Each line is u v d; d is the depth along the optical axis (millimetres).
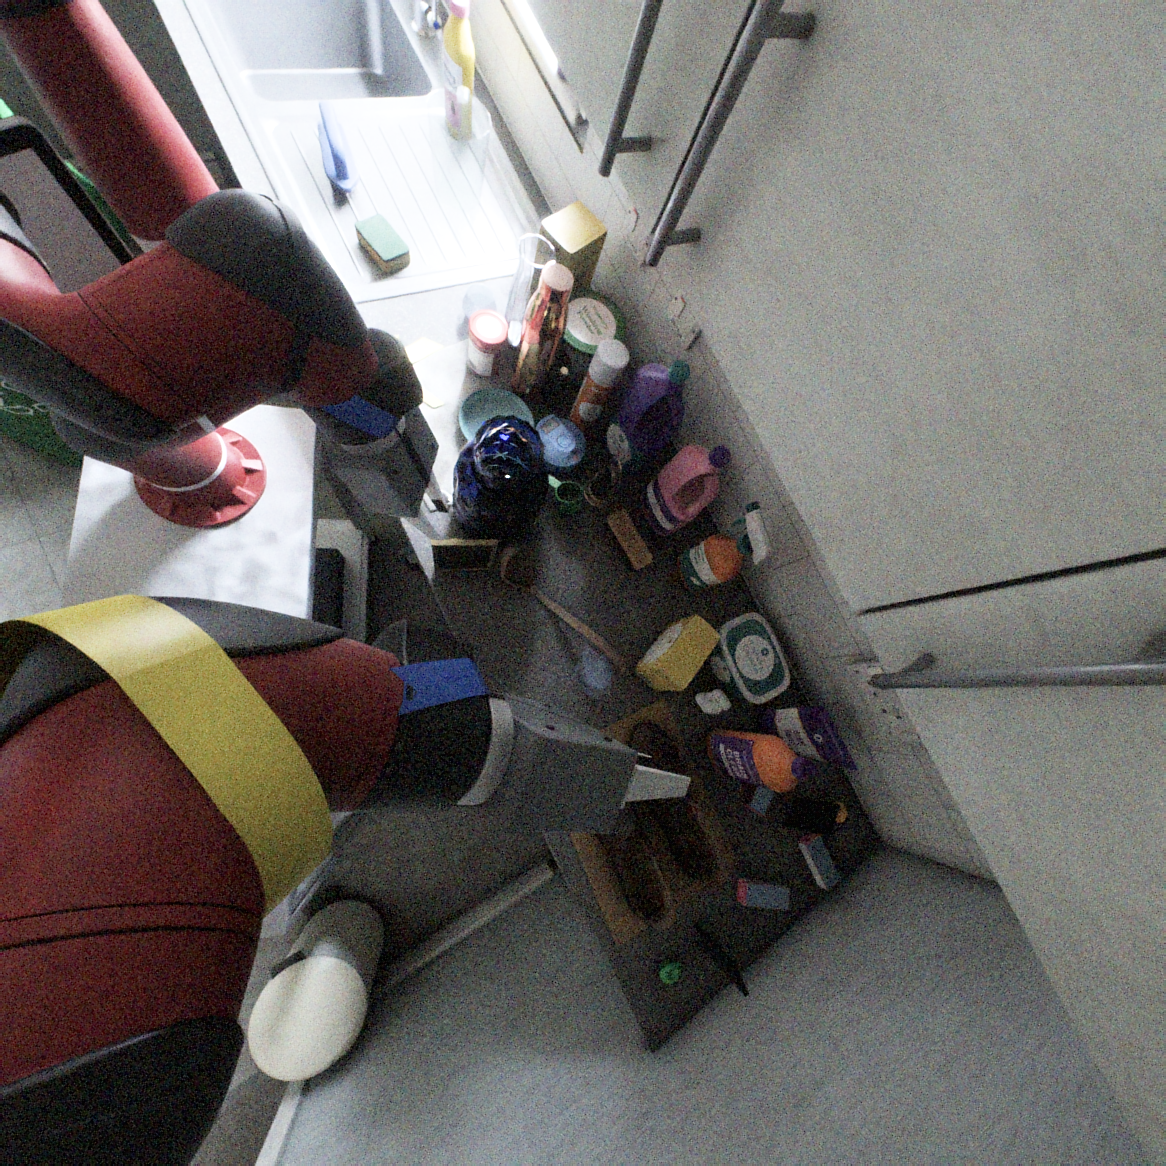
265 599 857
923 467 308
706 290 402
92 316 268
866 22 244
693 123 350
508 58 987
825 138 281
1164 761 262
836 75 264
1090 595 260
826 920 855
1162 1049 328
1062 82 198
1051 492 257
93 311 269
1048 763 316
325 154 899
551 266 697
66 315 265
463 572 841
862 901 857
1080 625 270
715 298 397
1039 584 279
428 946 1421
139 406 292
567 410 970
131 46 1387
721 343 411
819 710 787
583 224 828
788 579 897
